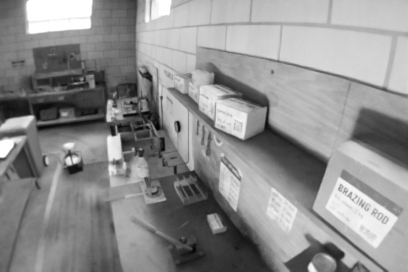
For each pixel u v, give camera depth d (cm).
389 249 25.0
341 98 52.0
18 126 200.2
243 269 87.9
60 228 171.7
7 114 359.1
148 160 181.8
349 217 32.6
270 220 85.2
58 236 161.7
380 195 27.3
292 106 68.7
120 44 464.1
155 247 95.5
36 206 188.4
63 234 166.0
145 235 101.9
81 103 458.9
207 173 142.3
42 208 188.8
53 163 274.9
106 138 376.1
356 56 48.4
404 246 22.7
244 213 104.4
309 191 47.2
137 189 137.3
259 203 91.5
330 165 36.8
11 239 121.2
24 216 168.8
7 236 122.0
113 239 177.9
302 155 63.5
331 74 56.3
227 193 118.9
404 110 37.2
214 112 78.2
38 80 381.6
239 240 105.6
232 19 97.5
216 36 113.5
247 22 87.8
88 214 201.0
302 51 64.4
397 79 39.5
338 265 51.2
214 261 91.7
